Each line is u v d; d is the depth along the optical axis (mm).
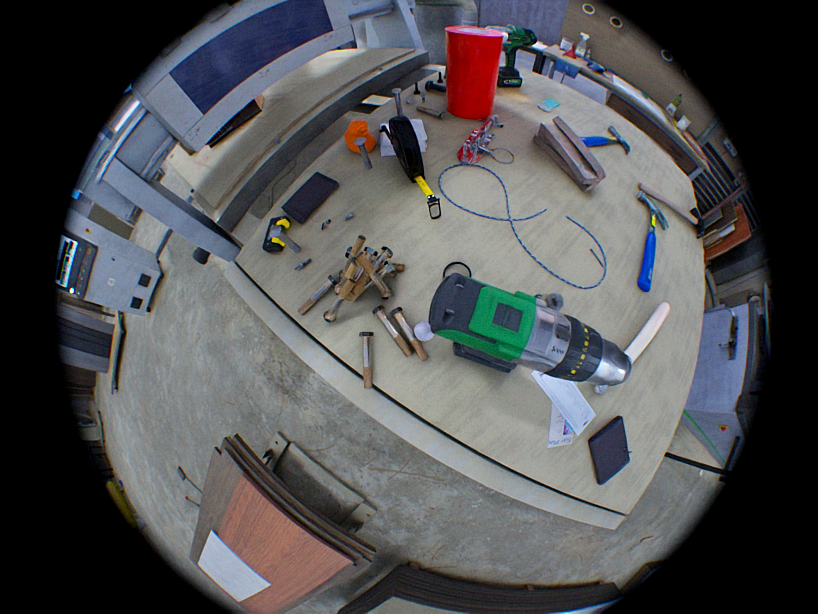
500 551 891
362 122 417
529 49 914
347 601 788
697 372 739
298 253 447
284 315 439
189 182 620
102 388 1574
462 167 459
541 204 422
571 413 327
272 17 195
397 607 519
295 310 419
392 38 698
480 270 402
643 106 618
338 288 396
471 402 355
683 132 531
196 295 1533
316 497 1097
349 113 1841
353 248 363
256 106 683
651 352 326
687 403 721
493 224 420
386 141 480
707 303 1039
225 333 1411
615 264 378
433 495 1061
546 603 451
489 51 286
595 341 150
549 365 159
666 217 387
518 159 455
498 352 170
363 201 459
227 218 568
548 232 407
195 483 1126
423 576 774
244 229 609
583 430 317
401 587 640
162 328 1526
